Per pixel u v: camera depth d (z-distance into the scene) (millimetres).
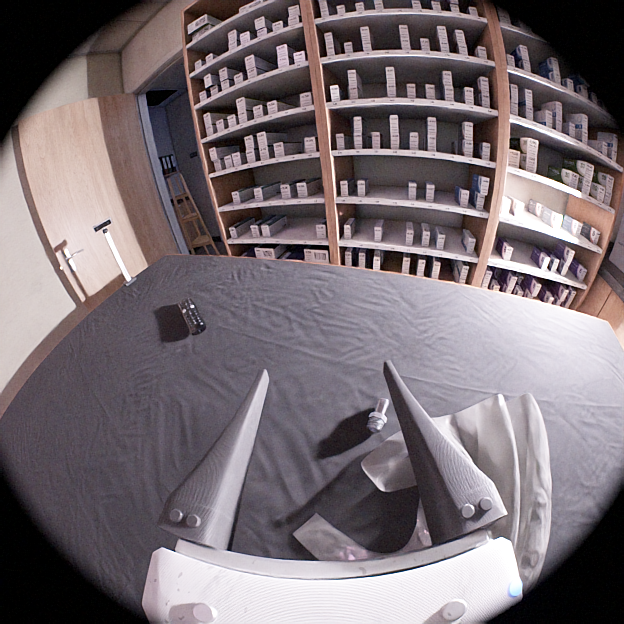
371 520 180
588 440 137
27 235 537
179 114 2097
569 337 304
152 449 257
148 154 1151
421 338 391
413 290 510
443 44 240
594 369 220
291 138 840
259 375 112
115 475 207
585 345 271
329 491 216
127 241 1194
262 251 957
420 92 530
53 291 800
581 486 93
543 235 641
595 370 217
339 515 190
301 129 798
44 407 280
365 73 466
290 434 283
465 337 375
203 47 404
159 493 202
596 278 398
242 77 475
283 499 211
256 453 262
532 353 308
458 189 555
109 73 523
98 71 431
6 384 411
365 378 343
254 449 267
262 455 260
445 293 487
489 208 499
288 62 413
